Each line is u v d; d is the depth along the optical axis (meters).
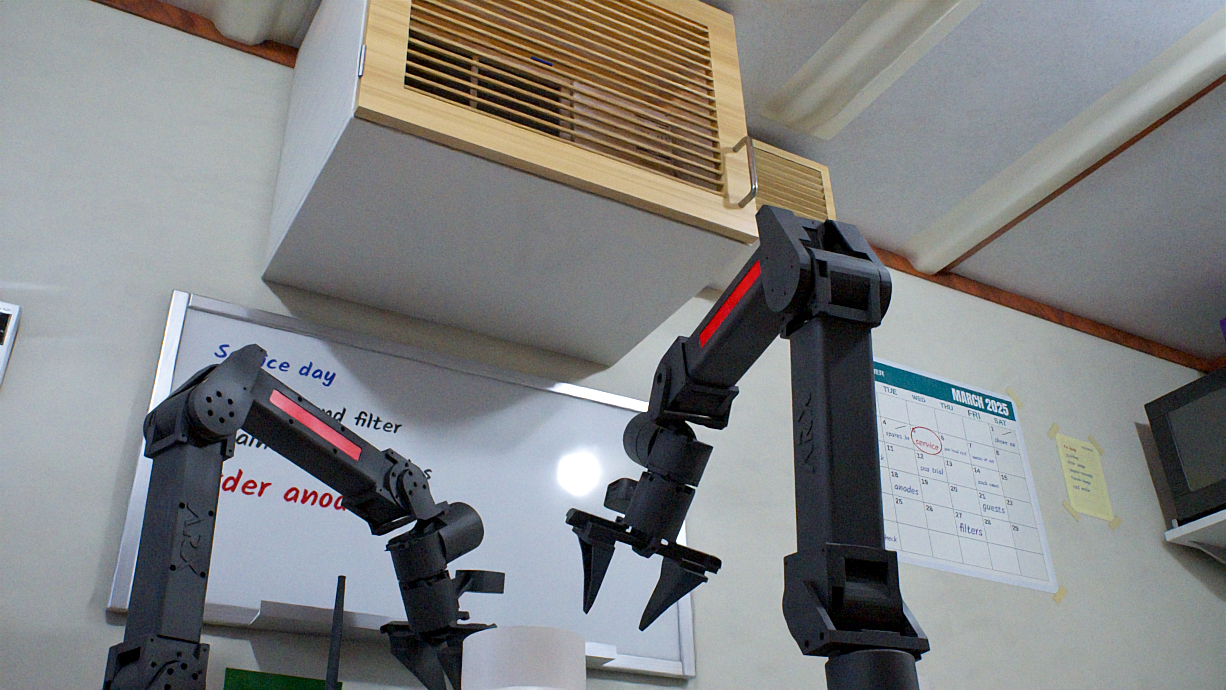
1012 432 2.278
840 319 0.895
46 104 1.555
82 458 1.356
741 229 1.531
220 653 1.328
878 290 0.913
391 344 1.626
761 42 1.833
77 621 1.269
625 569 1.649
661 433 1.148
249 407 1.119
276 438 1.185
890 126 2.017
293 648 1.373
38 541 1.288
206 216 1.596
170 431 1.089
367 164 1.384
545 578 1.576
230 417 1.097
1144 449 2.486
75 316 1.434
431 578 1.271
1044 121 2.017
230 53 1.753
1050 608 2.086
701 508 1.790
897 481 2.042
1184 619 2.270
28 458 1.325
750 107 1.965
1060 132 2.040
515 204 1.460
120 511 1.348
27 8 1.612
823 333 0.885
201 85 1.698
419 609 1.260
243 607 1.349
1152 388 2.621
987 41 1.844
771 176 1.954
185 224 1.574
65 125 1.554
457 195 1.441
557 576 1.587
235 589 1.359
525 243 1.534
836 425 0.857
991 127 2.027
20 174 1.488
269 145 1.708
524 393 1.708
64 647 1.250
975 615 1.980
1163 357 2.698
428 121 1.340
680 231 1.520
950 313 2.367
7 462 1.312
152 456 1.089
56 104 1.563
